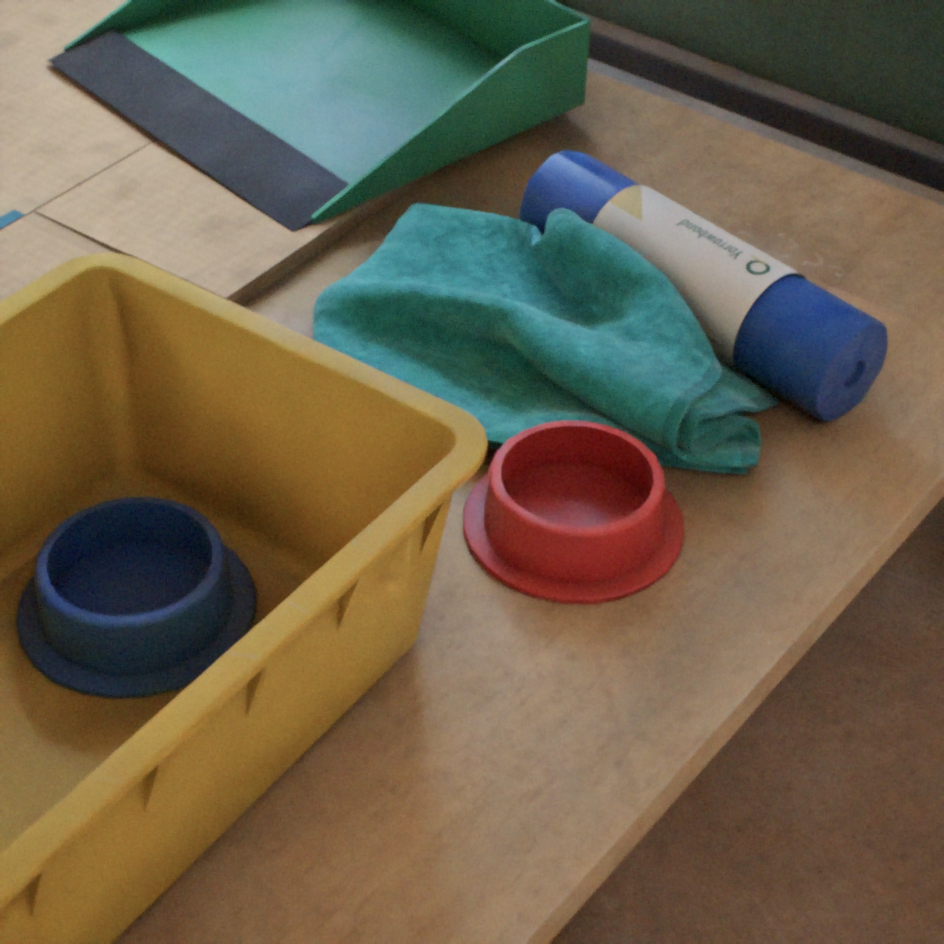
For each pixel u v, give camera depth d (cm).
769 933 83.5
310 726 60.7
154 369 68.8
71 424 69.4
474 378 77.3
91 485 71.4
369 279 82.1
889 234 88.4
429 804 60.6
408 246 84.6
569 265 79.2
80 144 92.1
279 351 64.1
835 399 75.5
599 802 60.8
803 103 124.3
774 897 85.1
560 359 74.1
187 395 68.4
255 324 64.9
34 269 83.2
